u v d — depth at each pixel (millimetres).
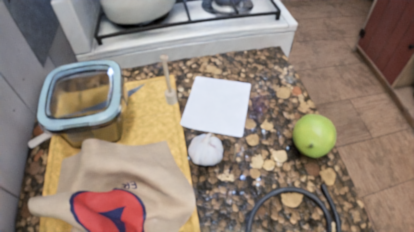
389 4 1391
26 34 468
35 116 481
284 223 333
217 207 353
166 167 362
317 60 1842
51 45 584
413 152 1329
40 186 380
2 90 377
